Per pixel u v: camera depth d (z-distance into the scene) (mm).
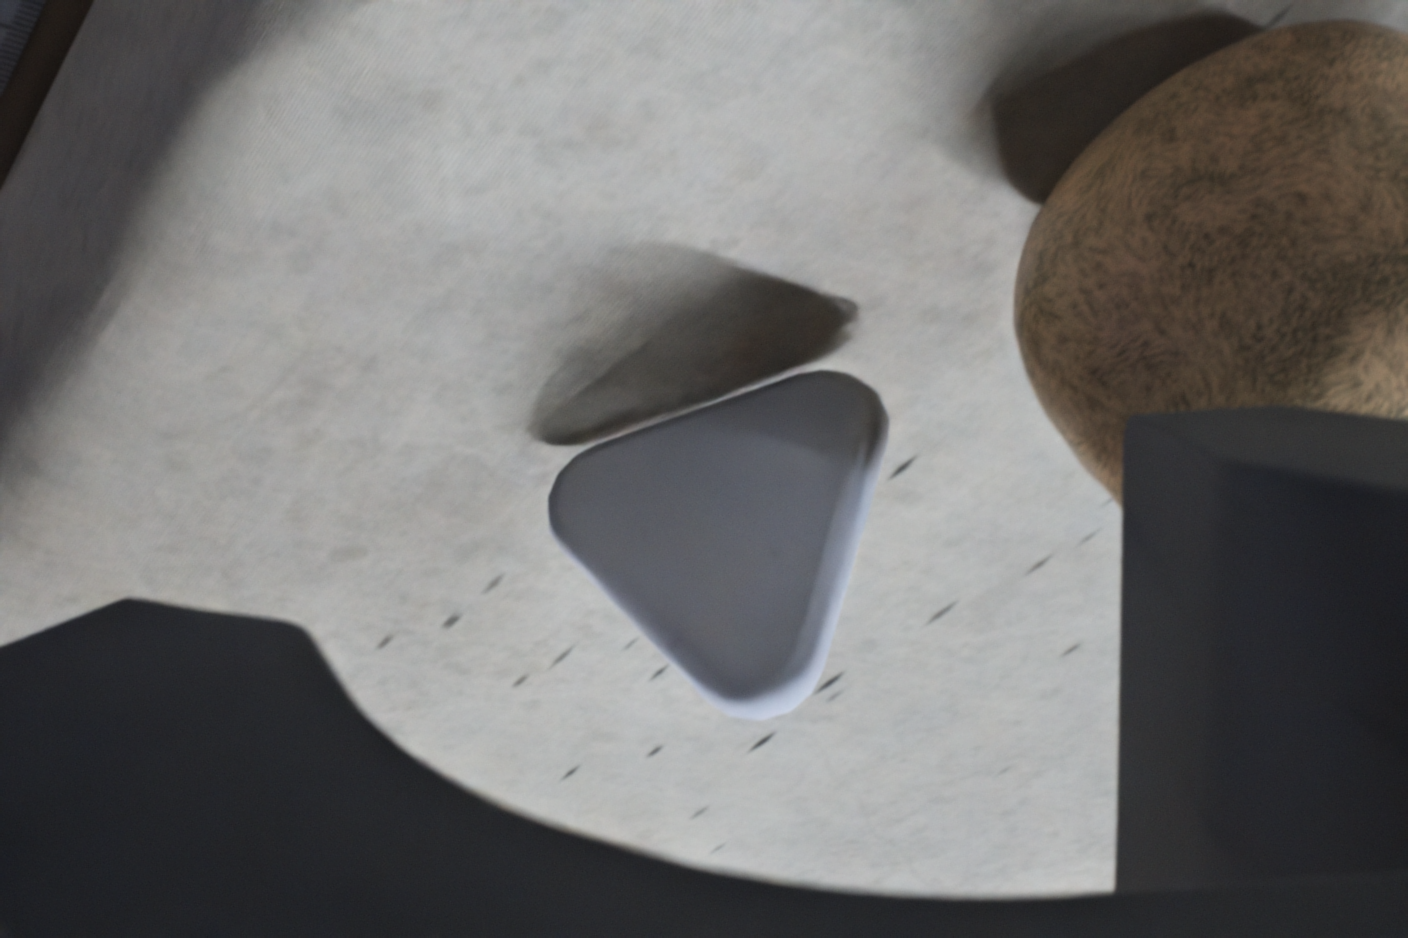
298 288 190
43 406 207
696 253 192
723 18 167
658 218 187
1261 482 108
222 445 209
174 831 76
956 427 223
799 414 202
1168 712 130
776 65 172
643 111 175
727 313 201
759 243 192
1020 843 331
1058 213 170
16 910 71
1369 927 59
